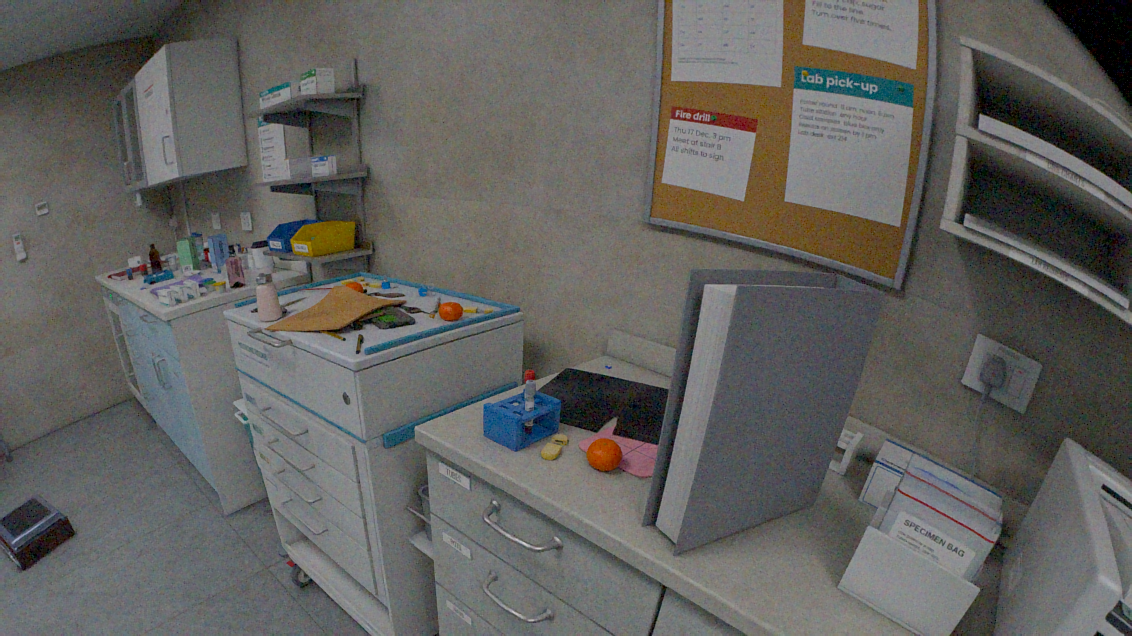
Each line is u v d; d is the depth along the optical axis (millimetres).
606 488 749
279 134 1673
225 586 1904
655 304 1035
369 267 1678
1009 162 334
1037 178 328
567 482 760
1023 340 551
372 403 1029
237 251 2337
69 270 2611
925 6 358
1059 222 410
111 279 2458
